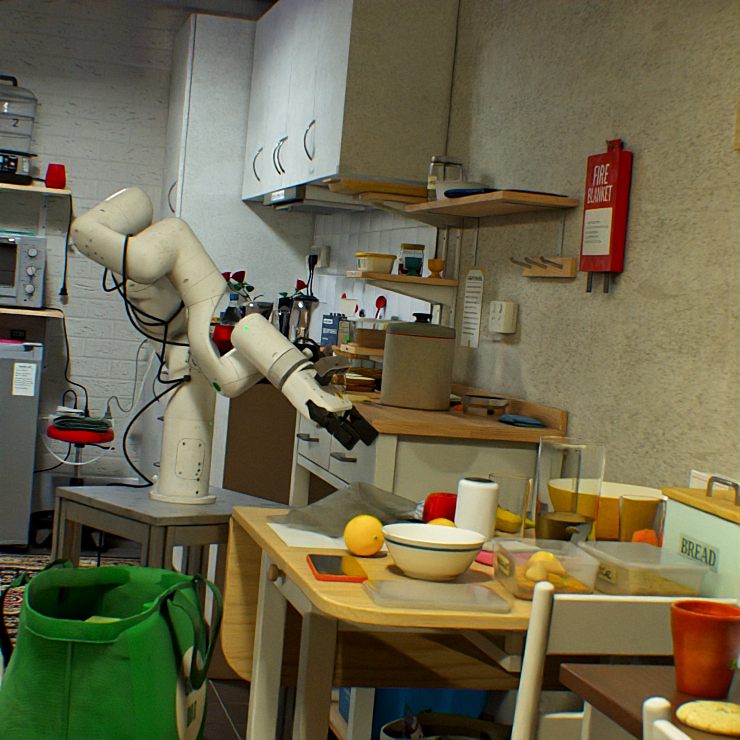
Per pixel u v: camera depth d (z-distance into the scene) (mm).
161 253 2532
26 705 1673
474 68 4089
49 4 6247
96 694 1660
